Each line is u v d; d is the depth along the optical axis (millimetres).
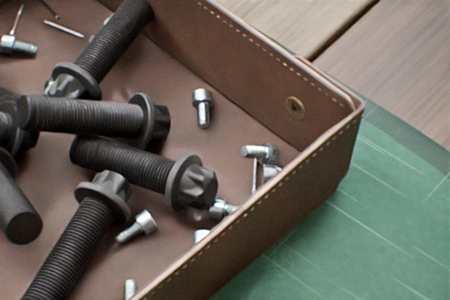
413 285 468
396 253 477
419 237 482
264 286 470
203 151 512
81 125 487
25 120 477
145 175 481
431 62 547
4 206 448
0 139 496
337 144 467
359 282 469
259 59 499
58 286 452
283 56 485
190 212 491
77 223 465
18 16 568
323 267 475
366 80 541
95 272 473
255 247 469
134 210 493
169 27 539
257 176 503
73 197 498
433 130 520
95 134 496
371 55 551
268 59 494
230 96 530
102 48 521
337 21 566
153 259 476
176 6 527
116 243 482
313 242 483
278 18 568
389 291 466
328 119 483
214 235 427
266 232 468
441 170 504
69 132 491
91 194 472
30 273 473
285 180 448
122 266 474
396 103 531
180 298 443
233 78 521
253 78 509
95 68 515
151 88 537
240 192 497
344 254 478
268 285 470
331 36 562
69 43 558
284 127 510
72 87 508
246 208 434
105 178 476
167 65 547
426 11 568
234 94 527
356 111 464
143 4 536
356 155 511
